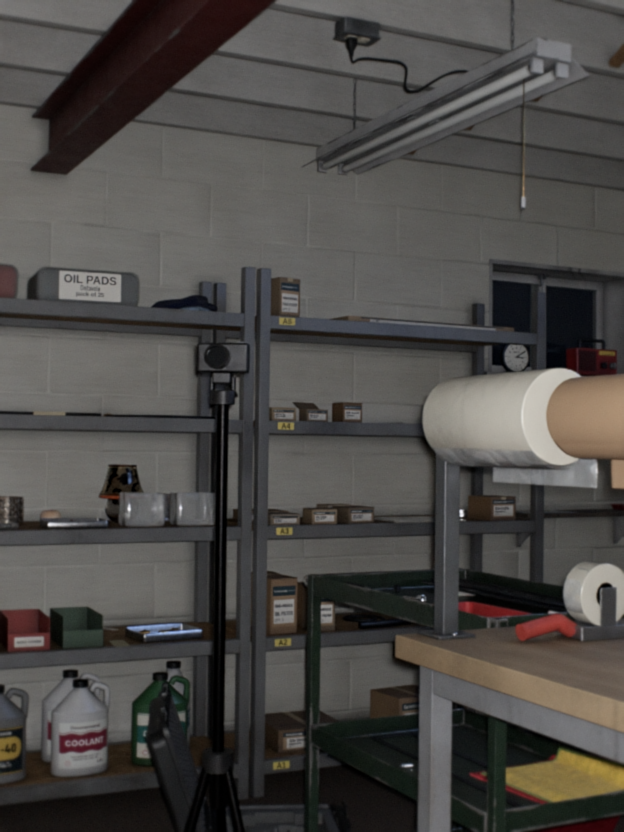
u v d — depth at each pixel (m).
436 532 1.930
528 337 4.425
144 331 4.179
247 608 3.888
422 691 1.900
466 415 1.760
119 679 4.155
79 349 4.117
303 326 4.005
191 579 4.283
